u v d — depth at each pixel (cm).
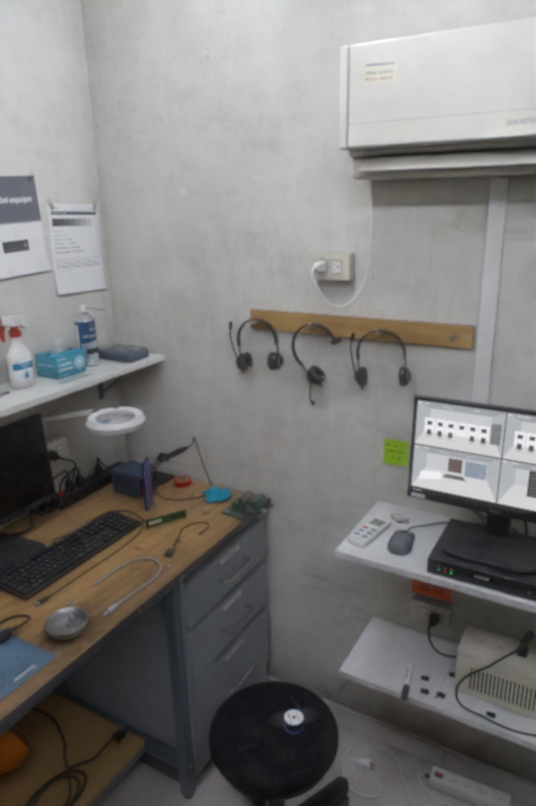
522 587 139.6
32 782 183.1
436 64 127.2
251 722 161.5
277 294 184.8
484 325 155.1
